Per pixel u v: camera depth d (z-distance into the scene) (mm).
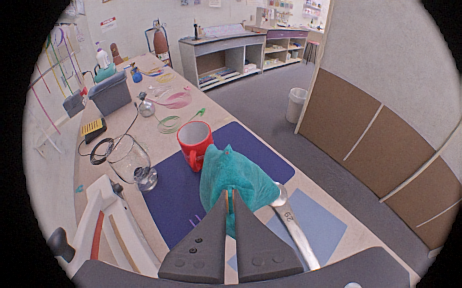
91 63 909
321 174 1398
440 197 530
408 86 621
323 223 294
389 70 695
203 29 1877
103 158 377
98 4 725
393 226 938
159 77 752
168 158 396
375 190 1188
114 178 339
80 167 340
